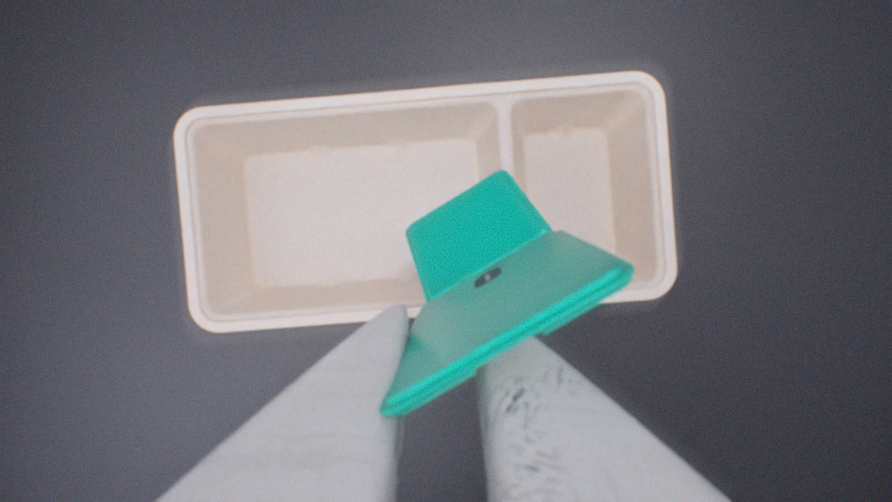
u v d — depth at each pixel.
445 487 0.339
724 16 0.331
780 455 0.336
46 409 0.342
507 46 0.334
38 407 0.342
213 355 0.340
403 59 0.335
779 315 0.335
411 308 0.291
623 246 0.323
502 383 0.110
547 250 0.143
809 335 0.335
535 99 0.293
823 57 0.331
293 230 0.337
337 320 0.292
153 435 0.341
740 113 0.332
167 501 0.081
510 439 0.094
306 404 0.103
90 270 0.340
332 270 0.336
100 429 0.342
